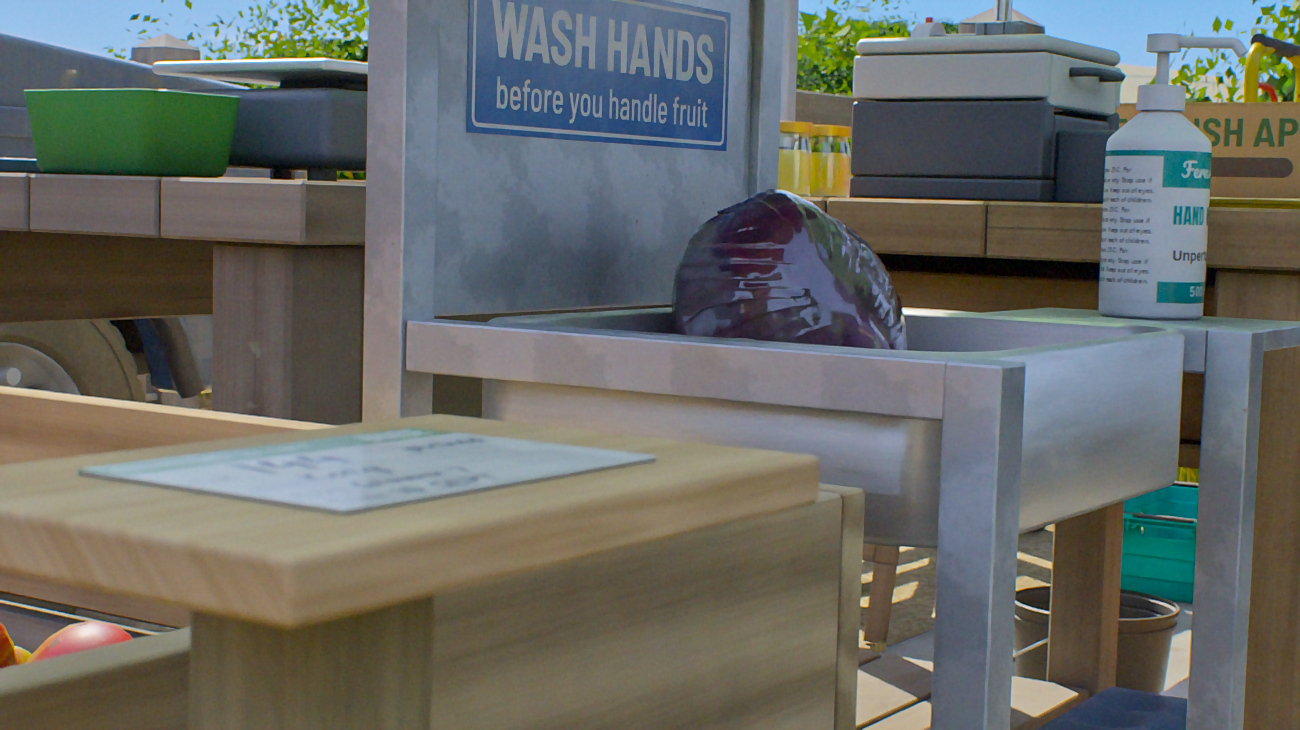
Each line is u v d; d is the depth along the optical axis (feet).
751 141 4.692
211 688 1.389
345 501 1.192
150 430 3.468
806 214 4.011
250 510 1.172
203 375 12.710
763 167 4.701
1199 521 4.128
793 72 10.420
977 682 3.004
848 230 4.096
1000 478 2.977
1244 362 4.056
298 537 1.085
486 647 2.027
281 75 5.248
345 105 5.019
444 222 3.746
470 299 3.829
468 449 1.454
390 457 1.397
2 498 1.190
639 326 4.164
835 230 4.015
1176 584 14.346
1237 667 4.124
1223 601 4.108
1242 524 4.082
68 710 1.568
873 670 9.472
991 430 2.969
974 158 5.340
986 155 5.320
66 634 2.983
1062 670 9.318
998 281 5.404
